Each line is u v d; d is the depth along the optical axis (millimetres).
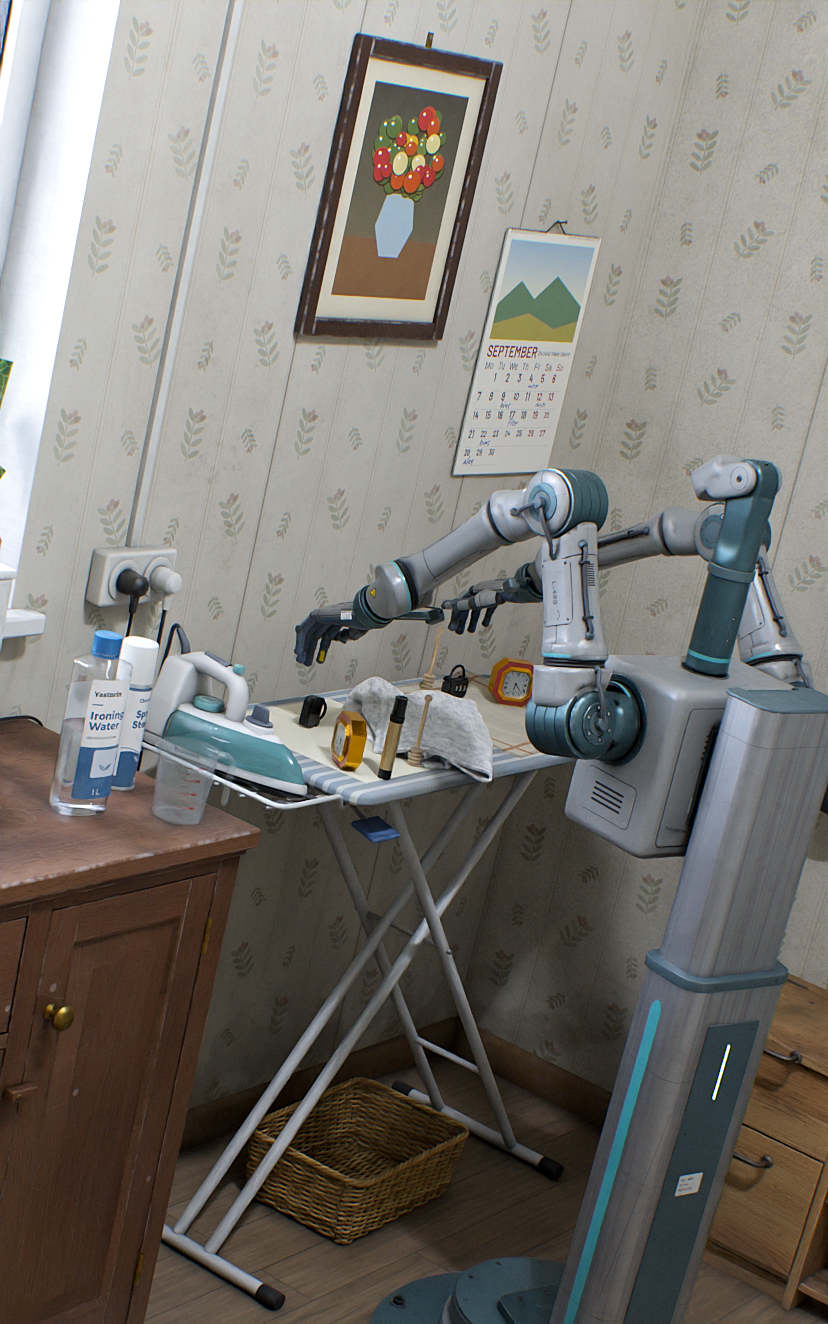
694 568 4300
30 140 3179
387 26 3493
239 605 3722
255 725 3352
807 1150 3959
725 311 4193
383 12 3475
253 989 4144
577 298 4145
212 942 3189
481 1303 3553
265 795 3962
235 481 3603
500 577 4295
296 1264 3832
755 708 3113
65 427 3269
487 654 4354
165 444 3446
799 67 4043
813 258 4078
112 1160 3192
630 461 4350
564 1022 4600
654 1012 3256
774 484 3201
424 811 4378
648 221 4256
